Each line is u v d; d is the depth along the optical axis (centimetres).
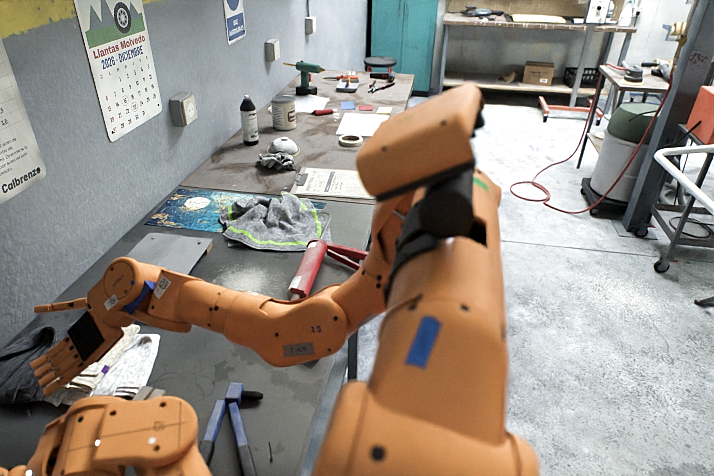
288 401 100.0
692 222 301.5
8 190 108.8
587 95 595.7
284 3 277.4
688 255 311.0
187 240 145.8
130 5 143.5
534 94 605.9
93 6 128.7
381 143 41.5
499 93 607.2
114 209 146.7
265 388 102.7
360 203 171.9
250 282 132.9
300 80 304.6
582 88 548.8
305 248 146.1
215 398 100.4
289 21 289.5
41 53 114.1
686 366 231.8
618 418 206.5
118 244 147.4
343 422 31.2
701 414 208.9
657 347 242.0
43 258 121.3
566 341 244.5
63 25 119.7
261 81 255.0
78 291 128.5
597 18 467.0
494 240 48.4
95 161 136.3
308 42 334.1
